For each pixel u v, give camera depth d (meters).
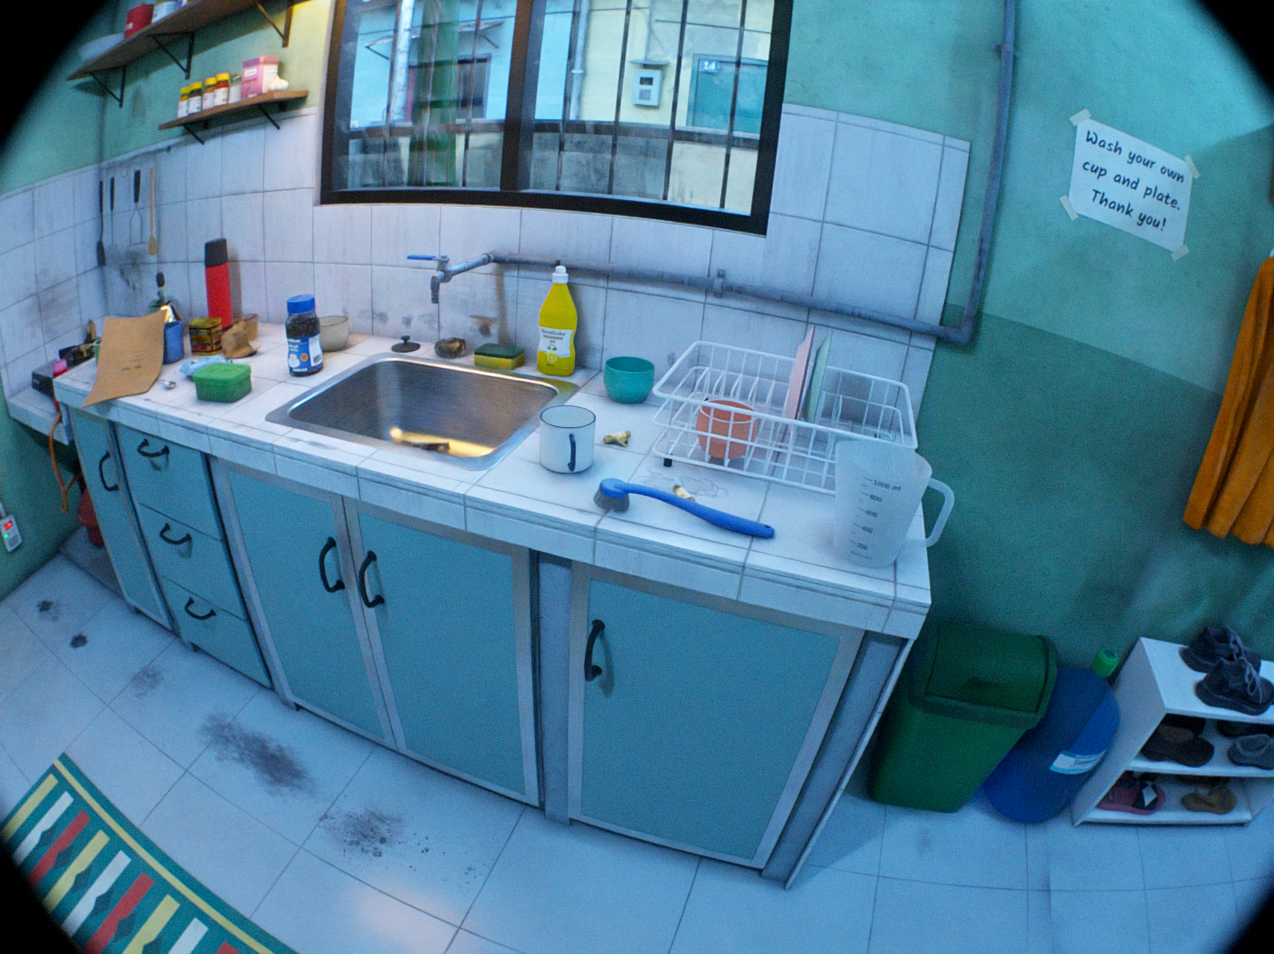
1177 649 1.279
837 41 0.984
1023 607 1.399
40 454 1.665
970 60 0.923
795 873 1.197
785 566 0.871
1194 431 1.083
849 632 0.890
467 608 1.079
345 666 1.285
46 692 1.276
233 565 1.296
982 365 1.194
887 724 1.484
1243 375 0.909
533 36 1.153
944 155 1.026
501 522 0.957
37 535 1.692
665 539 0.901
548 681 1.132
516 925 1.117
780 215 1.174
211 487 1.189
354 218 1.410
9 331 1.384
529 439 1.119
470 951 1.045
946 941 1.094
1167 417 1.096
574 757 1.186
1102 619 1.346
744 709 1.011
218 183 1.461
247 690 1.529
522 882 1.212
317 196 1.426
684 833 1.220
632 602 0.972
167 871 0.987
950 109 0.985
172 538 1.320
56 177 1.364
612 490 0.929
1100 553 1.279
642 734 1.103
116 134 1.478
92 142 1.468
